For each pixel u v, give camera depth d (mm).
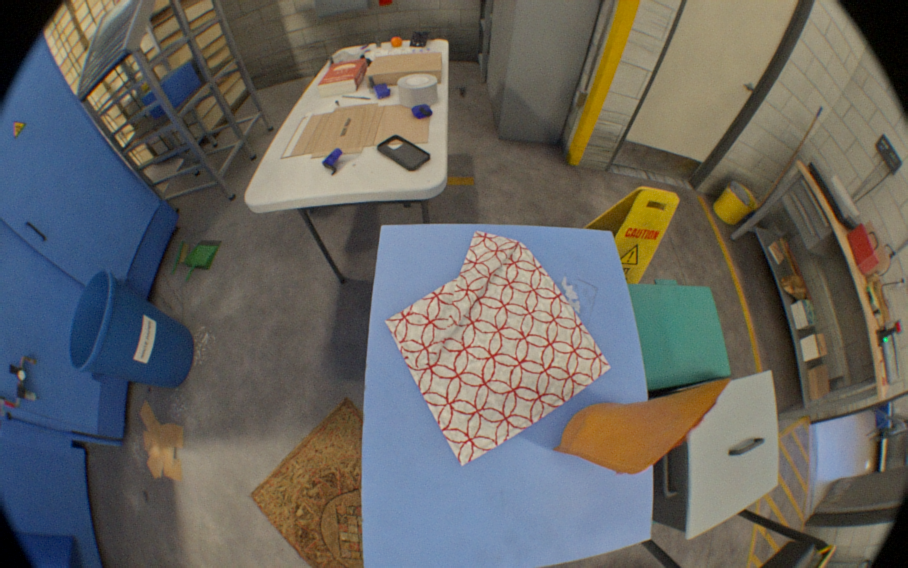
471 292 482
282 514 969
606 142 1522
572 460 397
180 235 1569
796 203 886
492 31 1624
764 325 1312
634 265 1182
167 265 1471
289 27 1791
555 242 547
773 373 1177
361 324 1322
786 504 787
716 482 390
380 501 374
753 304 1373
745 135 1130
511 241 534
